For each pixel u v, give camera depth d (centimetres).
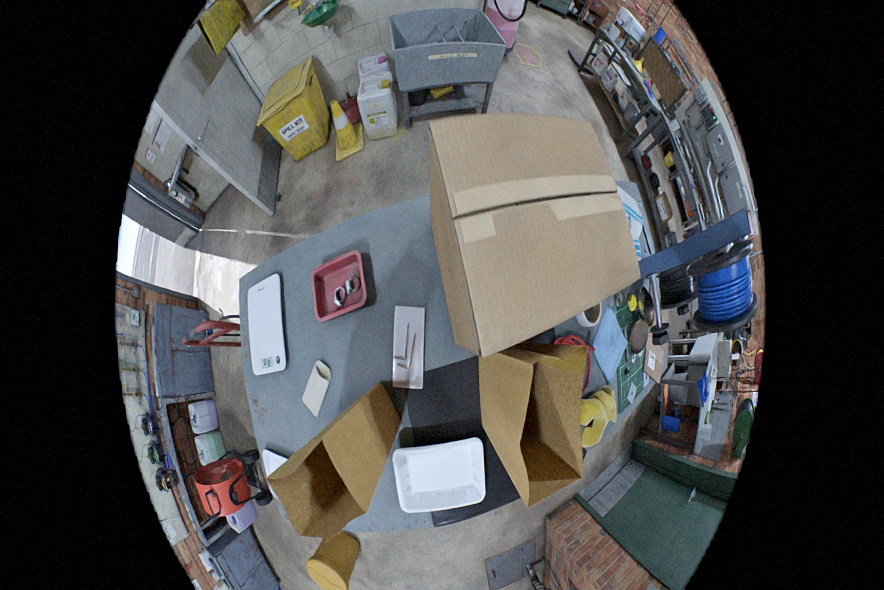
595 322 46.3
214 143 53.8
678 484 48.7
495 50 92.2
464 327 27.9
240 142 82.3
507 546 118.5
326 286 48.3
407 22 98.9
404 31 105.5
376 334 48.0
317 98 115.3
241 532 80.3
